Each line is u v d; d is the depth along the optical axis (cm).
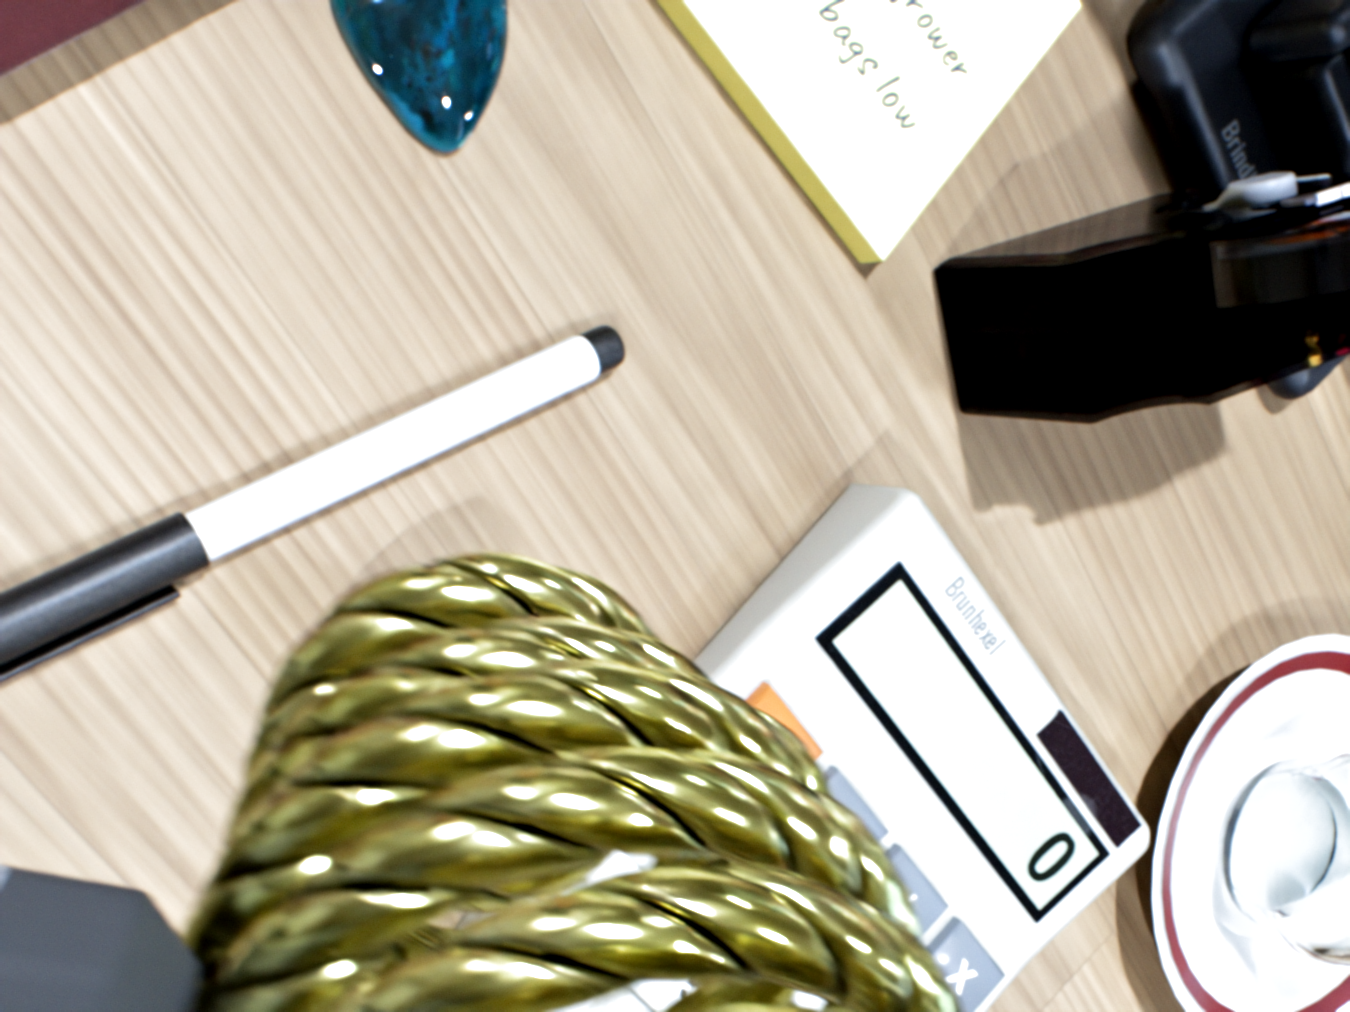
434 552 35.8
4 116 30.1
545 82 35.1
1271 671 47.7
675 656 7.1
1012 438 43.3
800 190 38.7
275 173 32.7
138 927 5.7
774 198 38.4
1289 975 51.4
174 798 33.9
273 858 6.0
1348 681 49.9
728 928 5.5
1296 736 50.4
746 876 5.6
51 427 31.4
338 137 33.2
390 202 33.9
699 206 37.5
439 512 35.7
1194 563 47.5
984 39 39.5
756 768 6.1
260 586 34.0
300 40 32.5
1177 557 47.1
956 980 42.7
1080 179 42.9
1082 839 43.5
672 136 36.8
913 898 41.4
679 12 35.9
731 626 39.0
